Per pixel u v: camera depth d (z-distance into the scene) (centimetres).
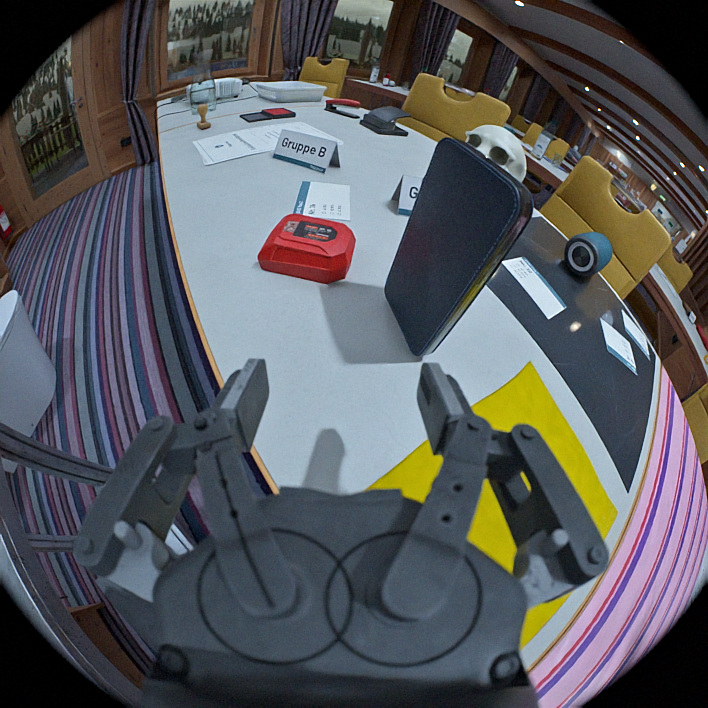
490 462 7.9
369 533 5.2
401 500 6.0
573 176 55.6
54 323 86.8
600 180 47.8
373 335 24.2
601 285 41.3
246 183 34.8
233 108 65.5
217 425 7.7
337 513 5.6
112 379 83.6
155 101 135.5
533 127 140.2
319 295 25.5
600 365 28.5
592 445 22.0
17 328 46.2
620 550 15.0
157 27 68.0
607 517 17.4
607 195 47.8
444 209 15.4
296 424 19.2
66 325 88.4
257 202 32.2
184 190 32.6
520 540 6.1
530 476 6.4
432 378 10.7
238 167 37.7
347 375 21.8
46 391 66.2
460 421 8.4
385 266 29.1
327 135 50.9
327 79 118.7
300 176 37.6
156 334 97.7
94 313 95.6
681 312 70.3
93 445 68.8
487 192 11.8
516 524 6.5
